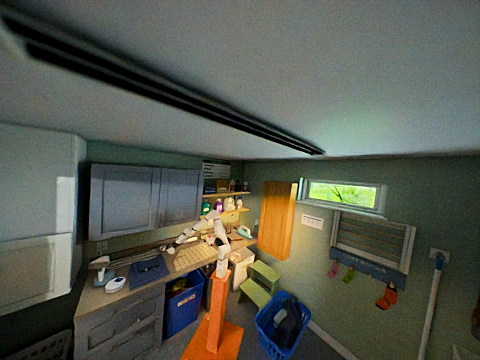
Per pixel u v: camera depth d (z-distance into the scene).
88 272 1.112
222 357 1.144
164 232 1.566
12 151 0.700
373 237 1.098
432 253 0.880
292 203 1.539
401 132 0.506
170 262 1.290
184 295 1.287
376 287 1.074
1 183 0.690
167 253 1.425
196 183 1.444
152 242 1.495
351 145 0.740
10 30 0.170
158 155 1.441
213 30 0.181
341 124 0.466
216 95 0.335
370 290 1.099
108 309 0.889
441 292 0.860
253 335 1.321
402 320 0.971
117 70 0.232
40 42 0.184
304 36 0.182
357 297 1.156
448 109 0.335
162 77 0.277
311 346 1.262
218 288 1.139
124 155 1.259
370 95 0.299
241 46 0.202
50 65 0.236
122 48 0.217
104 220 1.000
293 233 1.599
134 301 0.982
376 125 0.456
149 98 0.315
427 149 0.728
